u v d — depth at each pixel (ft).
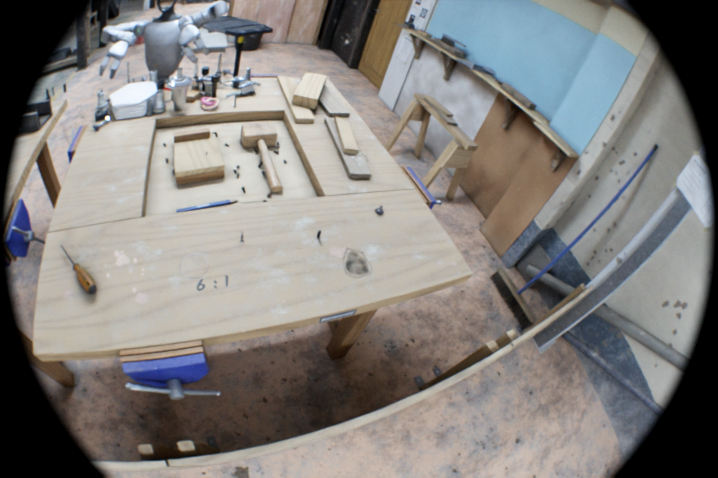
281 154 3.385
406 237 2.821
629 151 4.367
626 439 4.025
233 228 2.360
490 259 7.205
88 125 2.657
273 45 13.851
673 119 3.237
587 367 5.523
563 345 5.953
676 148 3.332
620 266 4.013
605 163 4.948
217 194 2.741
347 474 3.418
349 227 2.712
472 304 6.124
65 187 2.022
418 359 5.005
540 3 5.095
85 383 2.911
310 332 4.851
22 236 1.712
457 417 4.389
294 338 4.703
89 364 3.139
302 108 3.782
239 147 3.284
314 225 2.618
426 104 7.532
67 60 8.246
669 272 3.752
